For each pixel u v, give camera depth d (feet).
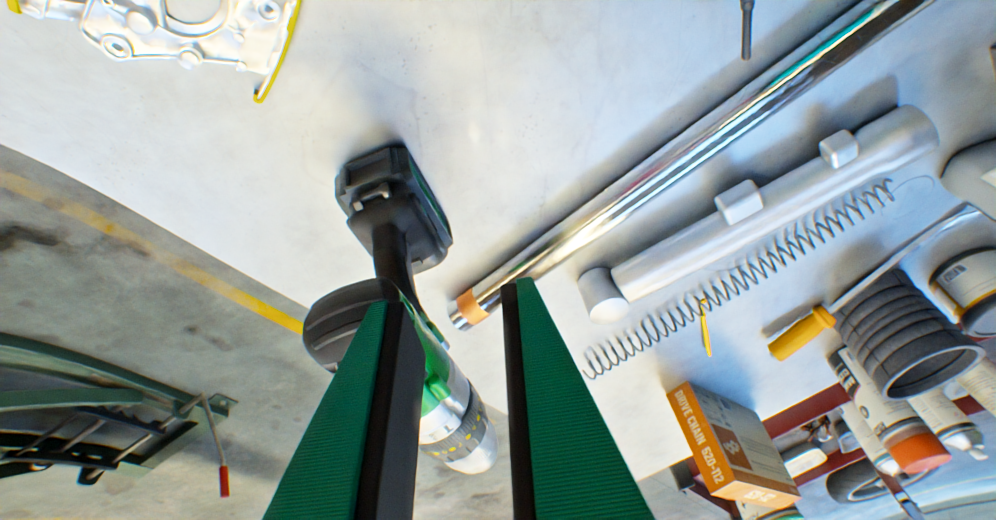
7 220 4.441
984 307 2.339
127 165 1.358
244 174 1.452
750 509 3.861
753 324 2.517
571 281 2.038
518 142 1.560
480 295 1.858
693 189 1.834
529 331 0.193
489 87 1.424
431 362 1.034
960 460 15.733
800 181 1.758
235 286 5.436
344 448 0.169
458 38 1.318
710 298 2.190
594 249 1.940
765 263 2.113
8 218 4.430
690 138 1.585
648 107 1.569
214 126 1.340
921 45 1.607
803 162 1.851
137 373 6.017
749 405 3.131
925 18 1.545
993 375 3.423
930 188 2.096
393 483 0.173
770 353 2.584
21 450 6.028
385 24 1.259
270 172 1.464
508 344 0.192
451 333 2.106
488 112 1.474
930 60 1.654
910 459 2.449
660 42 1.433
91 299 5.159
